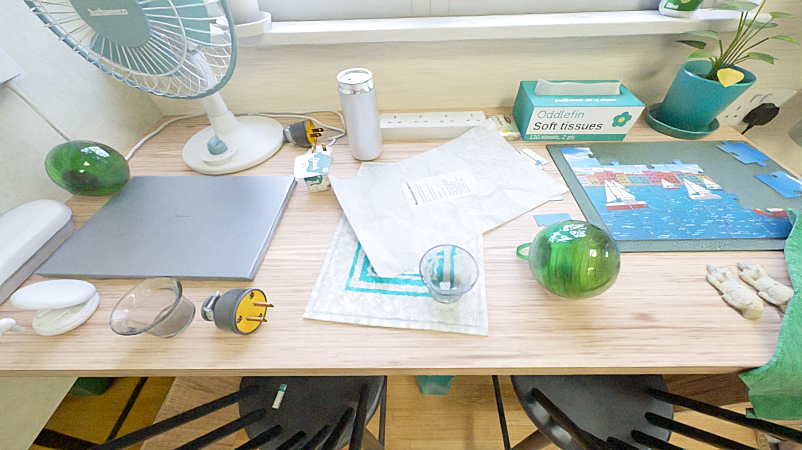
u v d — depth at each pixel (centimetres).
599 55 60.9
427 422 114.8
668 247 40.7
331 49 60.1
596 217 44.8
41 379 47.6
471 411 116.9
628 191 48.2
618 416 63.1
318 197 50.2
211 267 38.8
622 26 54.3
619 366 31.1
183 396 81.6
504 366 31.3
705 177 50.0
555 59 61.6
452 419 115.3
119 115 60.9
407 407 118.4
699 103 54.2
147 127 67.2
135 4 34.9
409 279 38.4
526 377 68.5
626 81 65.2
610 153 55.7
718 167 52.1
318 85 66.0
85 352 33.5
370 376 69.5
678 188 48.3
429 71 63.5
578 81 60.7
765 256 39.8
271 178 51.1
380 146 55.9
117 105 60.5
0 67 40.1
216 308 31.6
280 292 38.1
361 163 55.7
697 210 44.9
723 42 59.0
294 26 57.3
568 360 31.6
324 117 68.8
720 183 49.2
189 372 33.4
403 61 61.9
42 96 48.3
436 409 117.7
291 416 64.7
